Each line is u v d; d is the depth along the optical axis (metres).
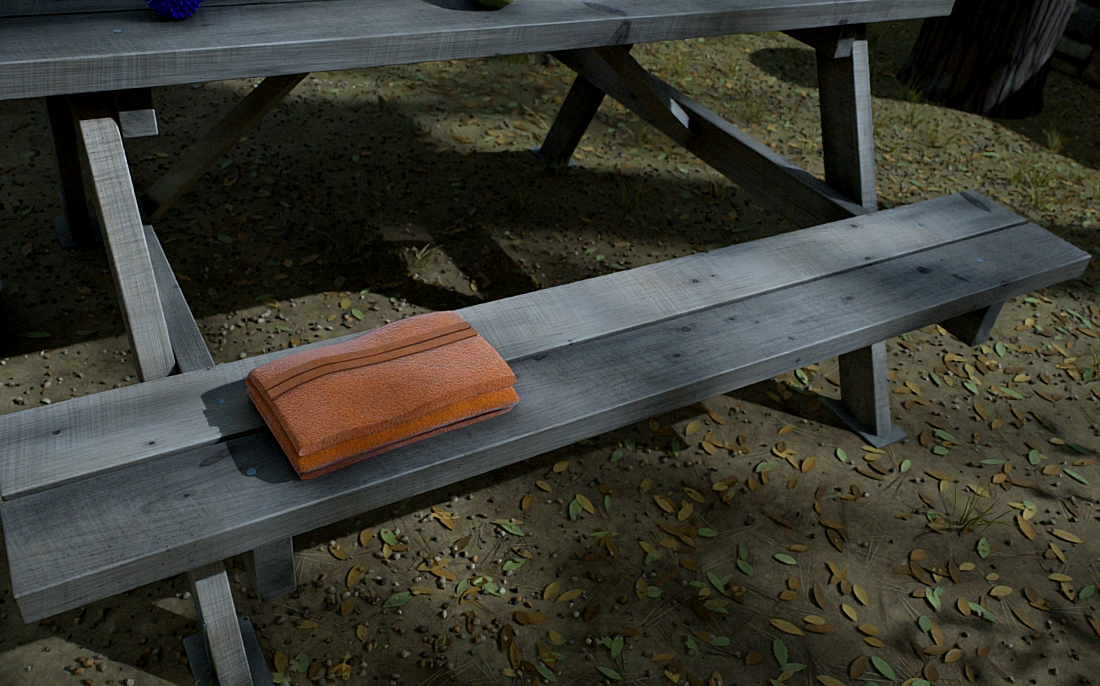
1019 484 1.703
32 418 0.942
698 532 1.516
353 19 1.141
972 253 1.476
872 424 1.767
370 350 1.006
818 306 1.292
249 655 1.238
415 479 0.954
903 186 2.720
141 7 1.090
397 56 1.134
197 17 1.084
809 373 1.911
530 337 1.154
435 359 1.010
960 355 2.032
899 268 1.408
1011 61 3.222
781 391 1.851
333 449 0.906
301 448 0.887
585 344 1.156
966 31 3.237
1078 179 2.926
